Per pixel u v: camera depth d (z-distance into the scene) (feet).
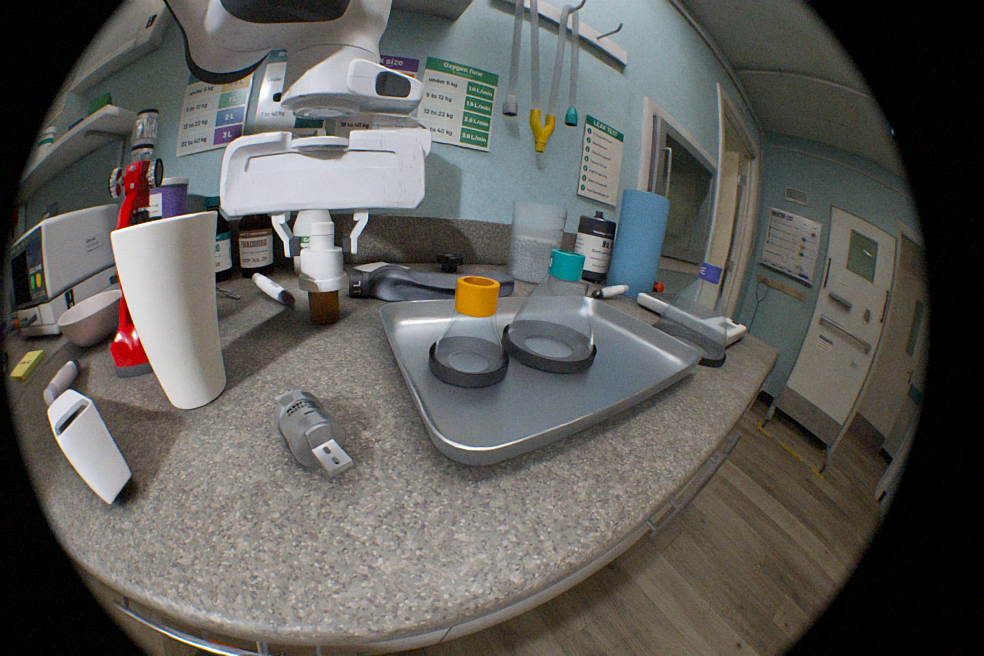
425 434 0.510
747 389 0.703
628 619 1.466
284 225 0.761
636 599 1.689
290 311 0.957
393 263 1.872
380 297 1.161
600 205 2.428
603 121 2.082
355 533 0.298
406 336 0.866
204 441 0.352
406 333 0.885
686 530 2.426
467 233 1.989
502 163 1.937
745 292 5.774
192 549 0.167
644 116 2.191
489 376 0.654
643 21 1.671
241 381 0.541
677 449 0.478
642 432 0.540
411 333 0.889
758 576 1.125
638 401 0.604
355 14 0.419
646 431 0.542
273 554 0.227
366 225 1.705
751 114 3.229
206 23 0.194
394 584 0.238
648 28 1.732
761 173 4.239
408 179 0.778
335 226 1.628
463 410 0.575
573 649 1.271
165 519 0.178
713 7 1.232
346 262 1.744
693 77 2.245
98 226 0.587
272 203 0.667
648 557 2.203
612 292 1.598
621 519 0.338
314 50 0.439
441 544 0.305
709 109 2.589
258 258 1.271
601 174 2.278
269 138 0.552
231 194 0.600
